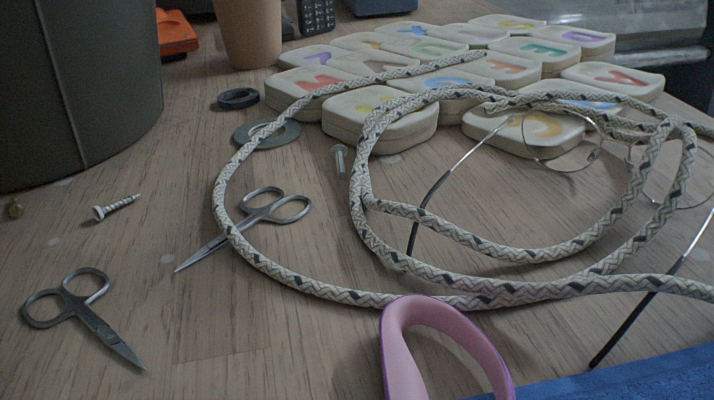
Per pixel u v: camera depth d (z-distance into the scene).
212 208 0.316
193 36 0.589
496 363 0.195
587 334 0.224
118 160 0.391
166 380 0.215
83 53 0.341
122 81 0.379
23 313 0.248
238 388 0.210
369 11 0.704
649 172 0.273
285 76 0.470
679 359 0.203
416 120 0.373
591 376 0.200
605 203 0.308
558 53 0.494
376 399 0.203
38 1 0.304
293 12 0.772
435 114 0.384
